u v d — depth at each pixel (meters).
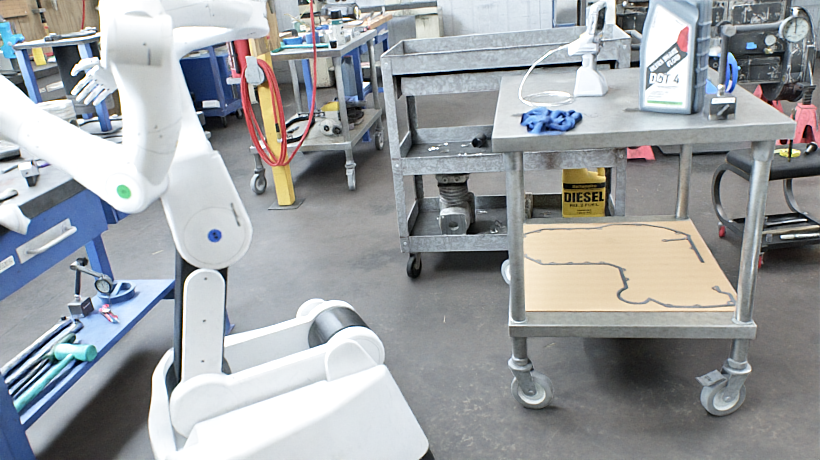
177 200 1.289
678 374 2.046
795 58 3.683
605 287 1.989
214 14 1.504
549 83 2.185
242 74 3.505
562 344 2.261
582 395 1.996
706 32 1.569
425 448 1.666
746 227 1.648
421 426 1.934
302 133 4.286
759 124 1.506
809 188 3.360
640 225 2.388
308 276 2.958
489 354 2.247
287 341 1.681
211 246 1.347
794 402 1.876
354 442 1.501
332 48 3.741
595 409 1.930
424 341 2.363
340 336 1.566
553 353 2.216
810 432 1.760
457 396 2.049
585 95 1.945
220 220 1.338
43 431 2.085
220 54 6.487
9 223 1.408
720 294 1.886
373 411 1.542
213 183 1.308
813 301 2.363
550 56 2.376
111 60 1.013
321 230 3.466
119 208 1.157
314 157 4.834
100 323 2.262
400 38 7.748
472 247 2.728
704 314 1.803
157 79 1.049
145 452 1.944
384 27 5.707
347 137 3.938
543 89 2.102
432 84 2.514
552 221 2.515
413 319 2.515
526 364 1.912
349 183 3.969
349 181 3.965
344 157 4.756
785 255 2.709
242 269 3.098
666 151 4.152
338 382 1.538
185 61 6.440
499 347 2.281
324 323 1.642
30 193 1.544
